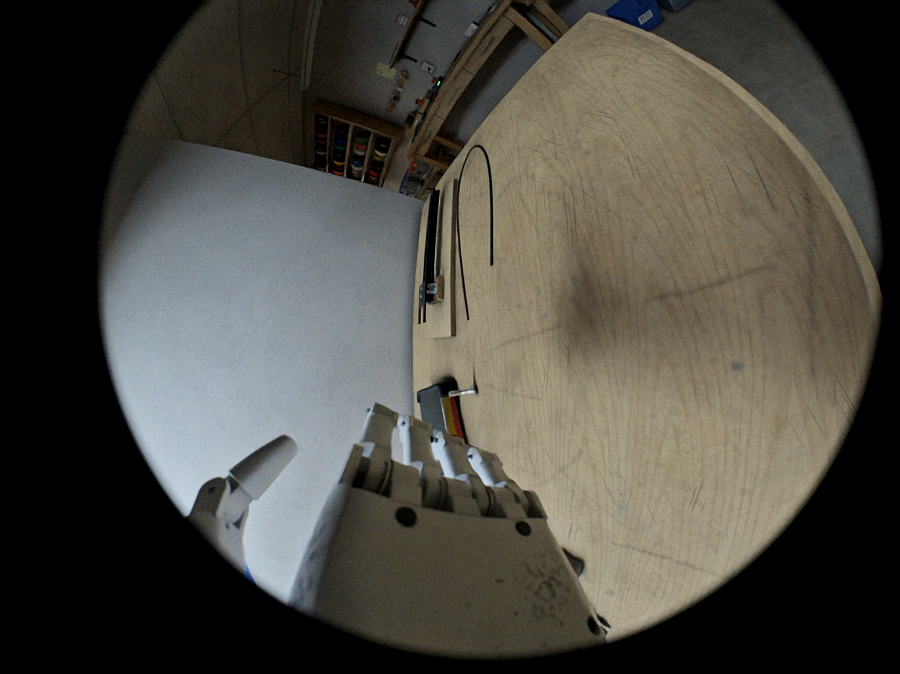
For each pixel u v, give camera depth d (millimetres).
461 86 1225
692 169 110
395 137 1893
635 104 149
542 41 906
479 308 319
